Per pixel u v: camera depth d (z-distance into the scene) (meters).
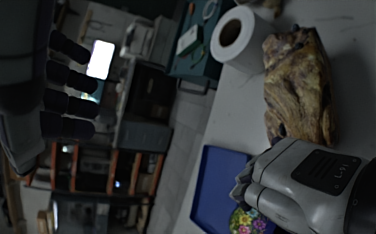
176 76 0.922
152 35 2.159
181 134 2.306
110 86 2.540
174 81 2.743
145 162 2.600
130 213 2.665
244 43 0.360
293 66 0.222
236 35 0.459
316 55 0.203
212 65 0.659
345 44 0.248
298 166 0.107
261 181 0.125
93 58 2.209
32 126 0.056
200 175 0.557
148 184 2.580
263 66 0.414
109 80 2.459
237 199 0.153
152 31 2.137
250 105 0.452
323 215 0.072
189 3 0.942
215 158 0.527
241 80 0.495
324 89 0.205
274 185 0.114
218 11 0.678
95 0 2.160
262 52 0.380
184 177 2.061
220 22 0.448
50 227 1.907
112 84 2.547
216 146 0.527
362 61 0.218
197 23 0.818
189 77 0.817
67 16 2.045
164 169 2.533
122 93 2.150
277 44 0.247
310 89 0.199
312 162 0.102
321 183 0.083
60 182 2.289
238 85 0.502
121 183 2.384
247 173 0.153
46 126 0.086
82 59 0.118
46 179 2.286
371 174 0.051
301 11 0.339
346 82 0.247
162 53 2.235
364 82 0.215
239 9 0.387
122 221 2.654
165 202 2.336
